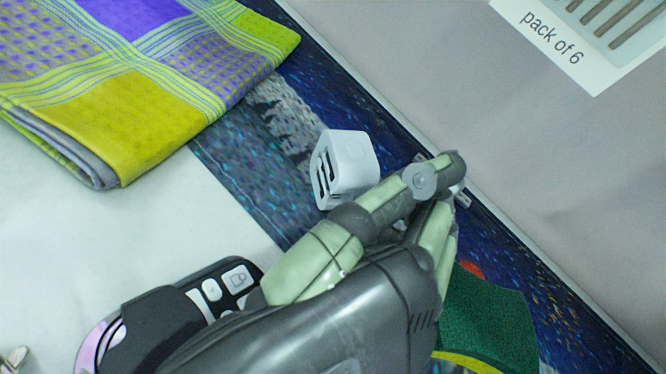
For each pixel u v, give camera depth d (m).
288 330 0.110
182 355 0.109
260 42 0.315
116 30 0.251
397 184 0.146
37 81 0.197
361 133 0.246
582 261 0.348
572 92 0.291
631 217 0.307
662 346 0.340
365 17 0.364
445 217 0.156
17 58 0.200
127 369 0.143
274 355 0.105
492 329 0.234
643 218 0.302
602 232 0.326
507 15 0.189
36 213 0.177
